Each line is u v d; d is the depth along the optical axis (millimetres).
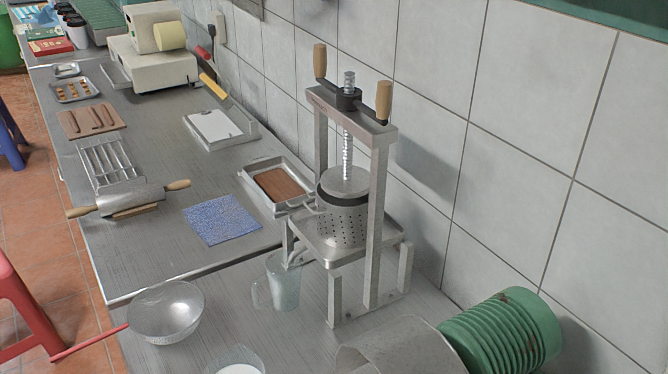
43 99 2141
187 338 1129
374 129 953
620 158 790
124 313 1186
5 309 2279
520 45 889
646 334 838
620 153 788
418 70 1140
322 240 1170
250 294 1240
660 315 807
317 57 1063
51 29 2756
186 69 2205
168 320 1167
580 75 808
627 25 725
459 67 1029
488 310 849
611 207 827
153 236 1416
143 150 1802
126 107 2086
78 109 2043
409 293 1243
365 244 1164
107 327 2201
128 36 2416
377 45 1244
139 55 2208
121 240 1400
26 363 2047
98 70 2411
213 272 1335
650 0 689
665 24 682
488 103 990
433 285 1271
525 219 993
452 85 1061
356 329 1154
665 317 801
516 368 800
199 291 1160
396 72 1210
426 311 1200
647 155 753
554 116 871
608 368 923
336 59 1426
